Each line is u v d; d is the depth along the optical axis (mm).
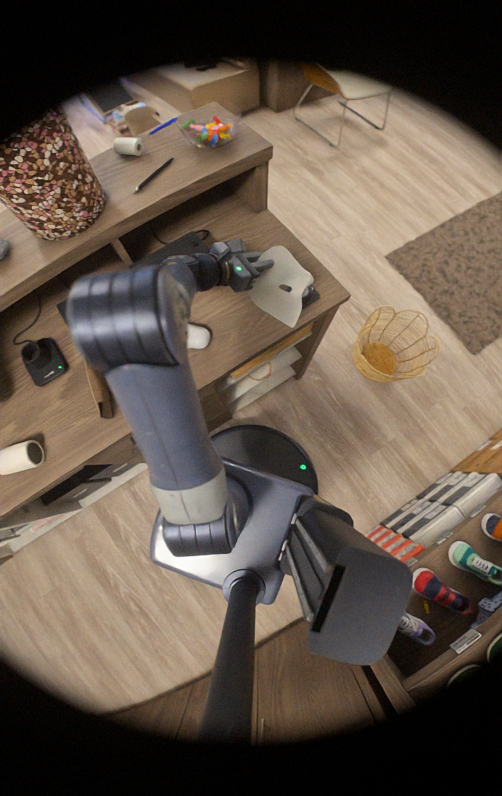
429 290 1781
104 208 658
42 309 858
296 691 937
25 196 506
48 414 794
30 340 831
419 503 1445
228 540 480
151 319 256
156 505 1607
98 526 1595
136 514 1601
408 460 1602
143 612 1499
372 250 1857
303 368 1495
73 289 260
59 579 1544
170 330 270
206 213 900
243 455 1391
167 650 1455
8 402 806
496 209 1879
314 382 1705
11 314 860
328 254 1861
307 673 1004
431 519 1240
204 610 1493
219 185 921
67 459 769
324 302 826
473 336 1699
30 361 766
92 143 2164
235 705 273
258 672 1175
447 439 1615
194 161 676
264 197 845
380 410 1660
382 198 1938
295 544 587
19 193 496
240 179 830
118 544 1573
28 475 764
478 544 1021
